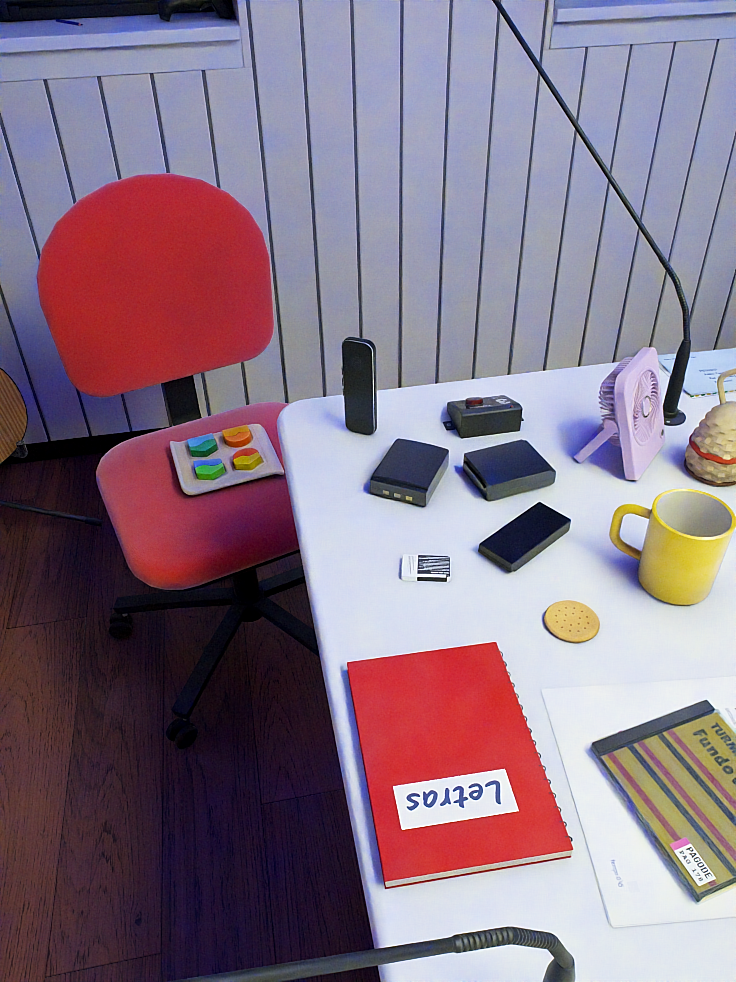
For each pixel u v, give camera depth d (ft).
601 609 2.685
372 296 7.311
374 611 2.698
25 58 5.666
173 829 4.717
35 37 5.549
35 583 6.375
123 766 5.055
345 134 6.406
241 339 5.368
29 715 5.378
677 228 7.496
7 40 5.526
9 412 6.236
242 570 4.555
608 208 7.230
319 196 6.667
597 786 2.169
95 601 6.204
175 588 4.371
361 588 2.785
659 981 1.792
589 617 2.634
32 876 4.513
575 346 8.074
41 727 5.300
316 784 4.929
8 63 5.664
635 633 2.598
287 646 5.807
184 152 6.258
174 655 5.762
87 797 4.891
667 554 2.580
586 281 7.644
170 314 5.029
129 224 4.680
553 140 6.759
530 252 7.347
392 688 2.392
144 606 5.702
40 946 4.218
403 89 6.290
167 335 5.091
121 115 6.016
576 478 3.256
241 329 5.329
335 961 1.141
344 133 6.400
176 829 4.716
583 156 6.892
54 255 4.598
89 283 4.727
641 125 6.825
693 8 6.258
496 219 7.089
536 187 6.981
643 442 3.228
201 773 5.005
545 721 2.340
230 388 7.608
